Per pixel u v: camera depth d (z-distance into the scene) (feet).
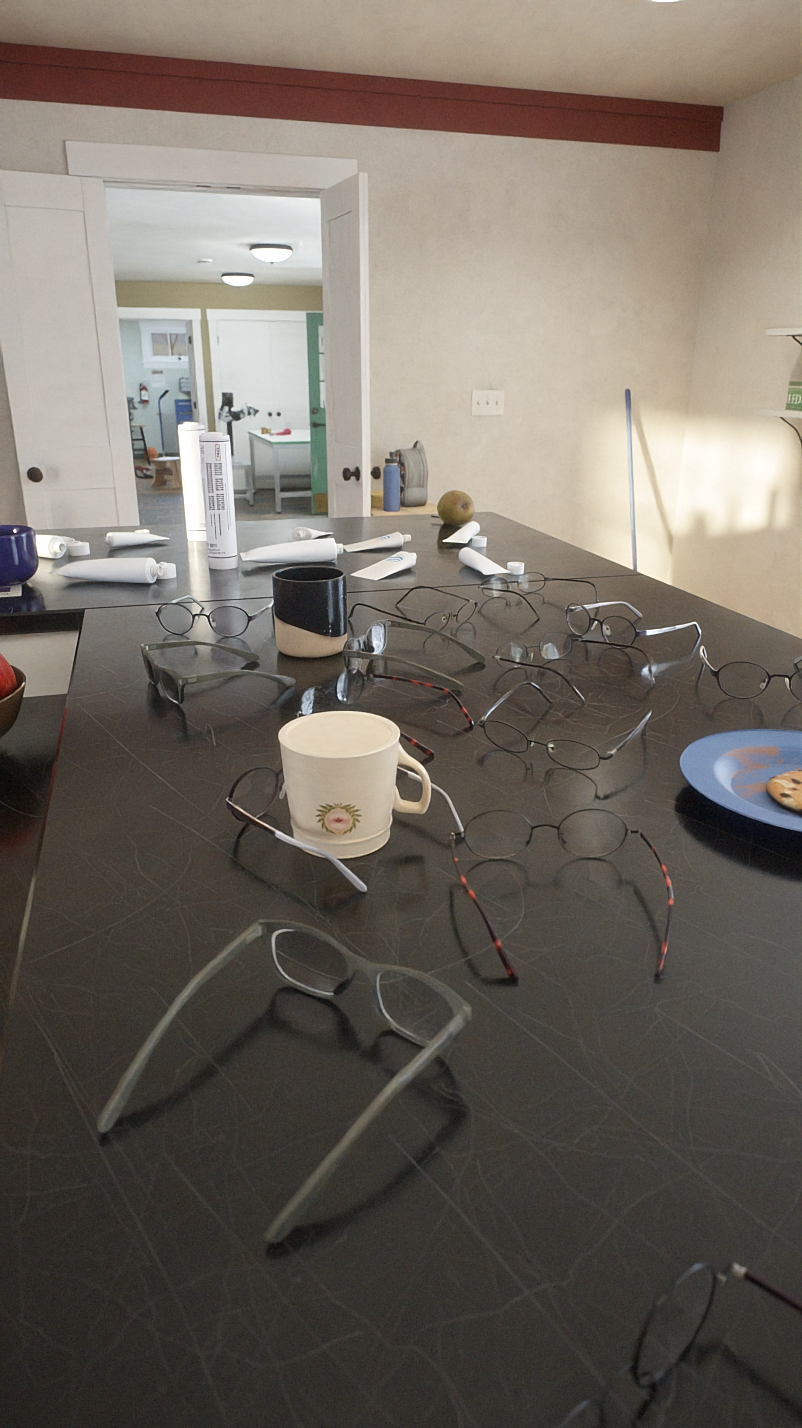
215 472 4.809
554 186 12.926
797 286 12.062
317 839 2.071
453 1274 1.134
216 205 18.055
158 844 2.143
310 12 9.697
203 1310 1.089
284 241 23.319
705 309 14.022
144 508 33.644
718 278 13.643
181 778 2.485
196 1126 1.352
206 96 11.384
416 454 12.853
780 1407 0.991
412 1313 1.087
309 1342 1.054
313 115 11.765
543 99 12.444
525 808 2.326
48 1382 1.012
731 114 12.999
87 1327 1.069
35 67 10.828
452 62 11.279
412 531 6.176
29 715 4.092
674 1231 1.191
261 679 3.267
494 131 12.417
